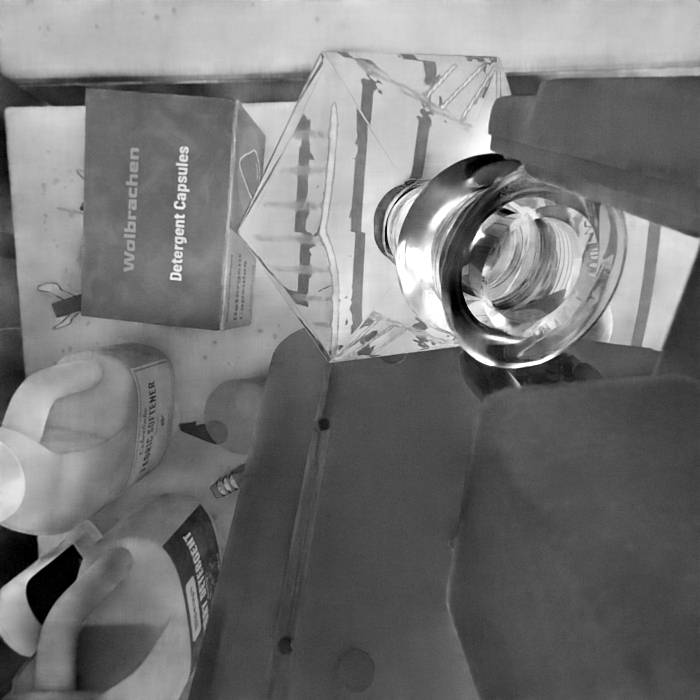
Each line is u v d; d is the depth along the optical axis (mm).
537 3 409
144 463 438
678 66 419
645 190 66
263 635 246
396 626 242
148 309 388
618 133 69
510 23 413
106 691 317
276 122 441
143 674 340
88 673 333
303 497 276
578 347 319
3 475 283
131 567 393
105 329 483
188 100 363
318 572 255
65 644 316
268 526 276
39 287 436
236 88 475
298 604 248
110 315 391
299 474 284
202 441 490
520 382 120
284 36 430
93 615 389
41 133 462
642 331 435
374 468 281
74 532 511
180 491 500
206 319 384
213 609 281
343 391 305
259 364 474
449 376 309
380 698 228
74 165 463
